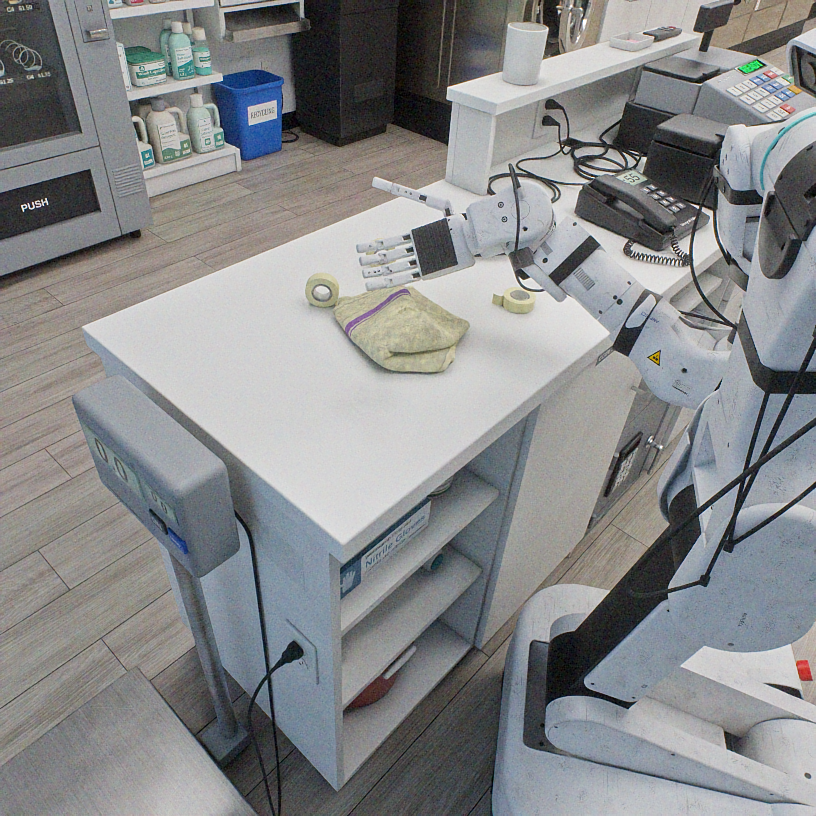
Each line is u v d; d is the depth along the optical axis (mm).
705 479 842
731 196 757
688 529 847
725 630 807
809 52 524
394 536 1056
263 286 1156
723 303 1750
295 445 871
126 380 907
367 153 4066
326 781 1420
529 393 976
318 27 3751
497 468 1184
